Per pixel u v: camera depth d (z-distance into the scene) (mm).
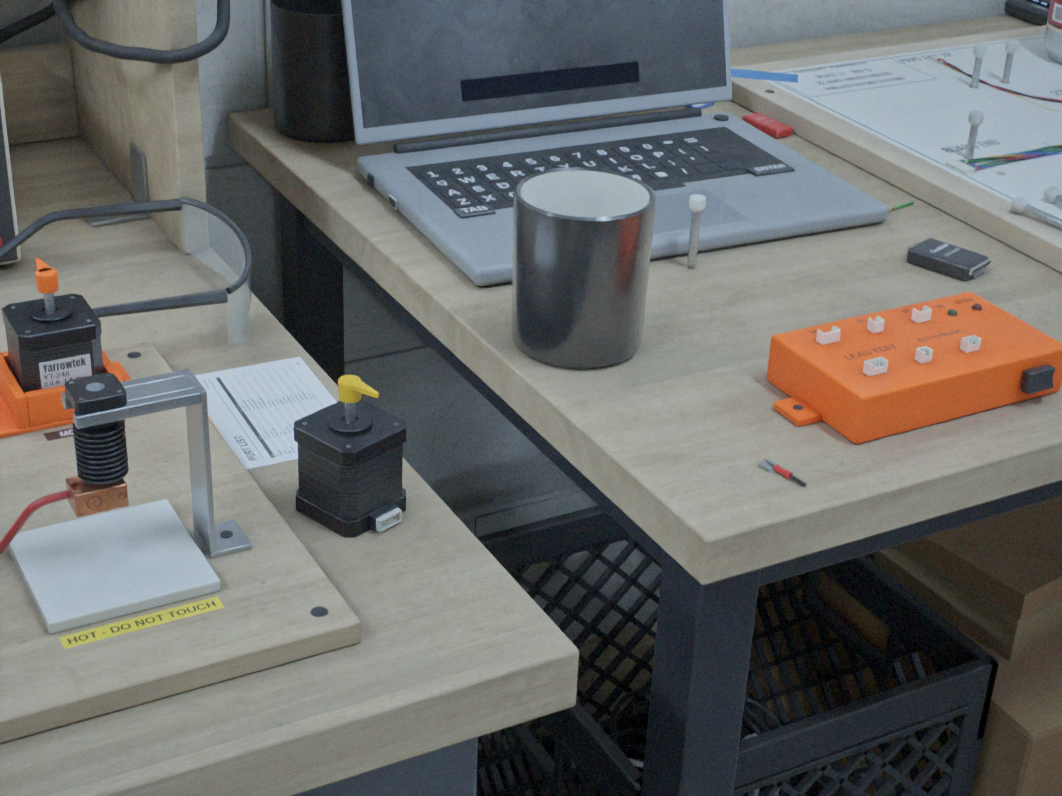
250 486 827
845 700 1482
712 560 832
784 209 1173
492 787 1545
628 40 1301
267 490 848
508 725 741
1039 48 1541
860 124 1331
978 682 1299
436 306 1058
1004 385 950
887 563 1486
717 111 1402
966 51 1523
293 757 688
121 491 736
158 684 695
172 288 1054
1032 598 1373
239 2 1332
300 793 767
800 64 1468
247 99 1371
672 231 1129
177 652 708
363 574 786
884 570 1406
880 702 1251
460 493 1662
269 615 734
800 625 1521
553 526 1450
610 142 1280
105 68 1179
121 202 1167
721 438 914
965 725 1317
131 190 1182
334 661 727
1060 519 1469
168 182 1095
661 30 1311
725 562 837
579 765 1232
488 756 1396
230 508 809
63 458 843
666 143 1280
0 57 1231
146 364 936
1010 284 1112
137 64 1105
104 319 1012
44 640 712
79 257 1090
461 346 1037
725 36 1337
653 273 1104
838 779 1271
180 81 1046
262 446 885
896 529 962
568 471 1020
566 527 1458
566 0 1272
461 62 1246
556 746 1261
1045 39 1505
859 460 899
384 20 1214
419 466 1622
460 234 1111
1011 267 1137
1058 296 1098
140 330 1001
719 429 922
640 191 982
